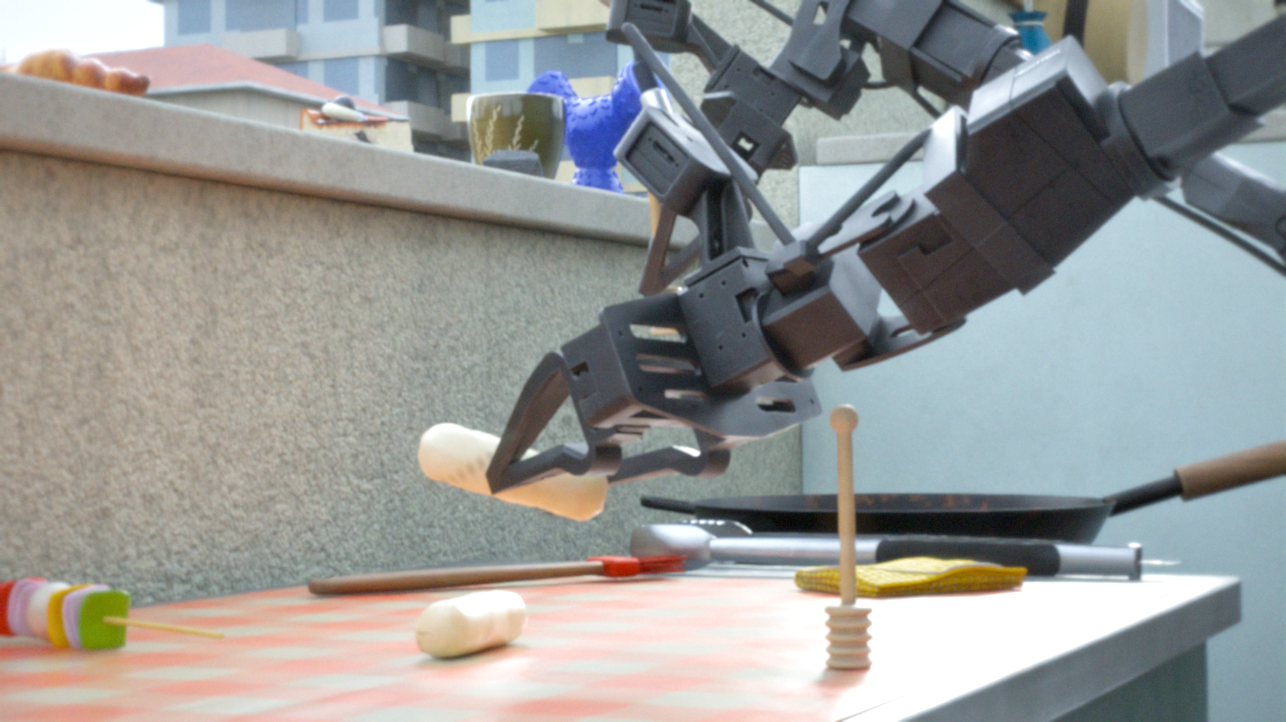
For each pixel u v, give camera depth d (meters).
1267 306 2.219
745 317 0.928
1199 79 0.814
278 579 1.506
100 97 1.310
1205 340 2.244
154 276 1.387
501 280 1.802
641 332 2.047
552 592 1.352
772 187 2.437
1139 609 1.227
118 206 1.356
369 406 1.615
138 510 1.369
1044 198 0.849
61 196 1.308
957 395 2.348
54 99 1.273
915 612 1.203
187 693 0.884
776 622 1.153
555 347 1.888
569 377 0.927
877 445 2.383
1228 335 2.234
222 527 1.449
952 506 1.958
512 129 1.971
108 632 1.036
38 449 1.286
